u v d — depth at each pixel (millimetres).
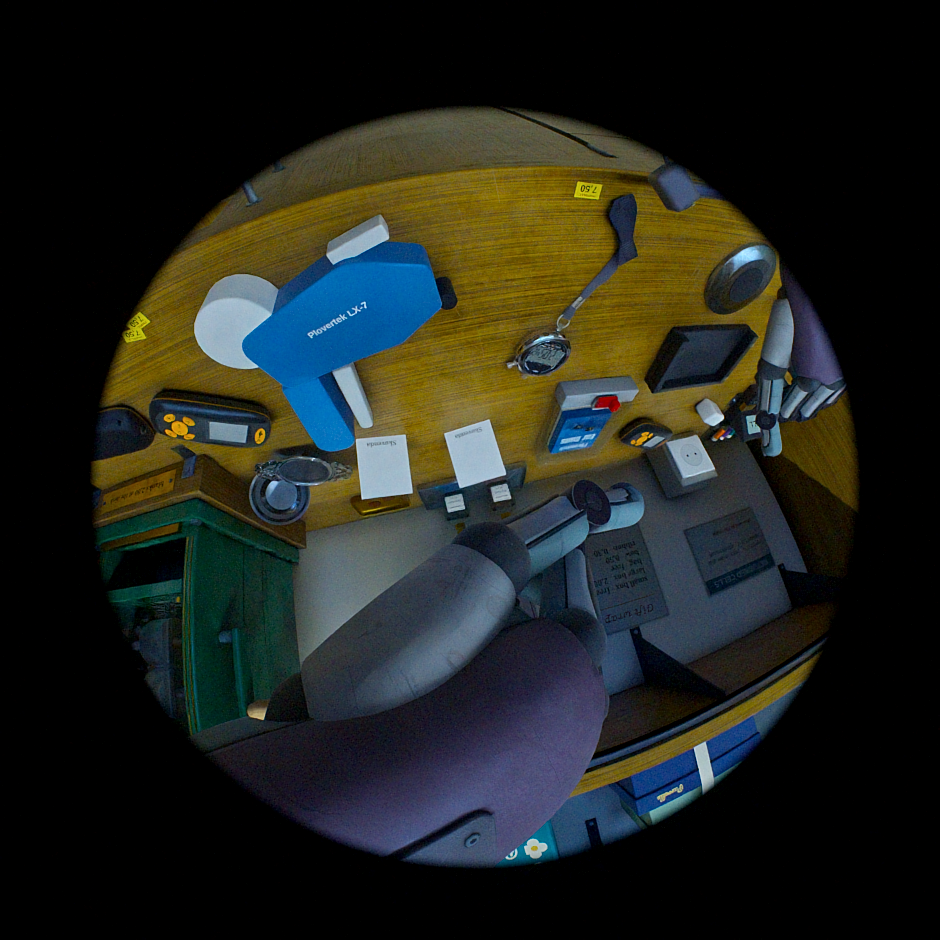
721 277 265
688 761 291
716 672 407
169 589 300
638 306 304
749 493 644
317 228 179
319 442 338
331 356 242
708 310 319
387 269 189
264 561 461
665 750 267
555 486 669
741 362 428
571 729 53
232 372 262
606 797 423
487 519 645
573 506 98
